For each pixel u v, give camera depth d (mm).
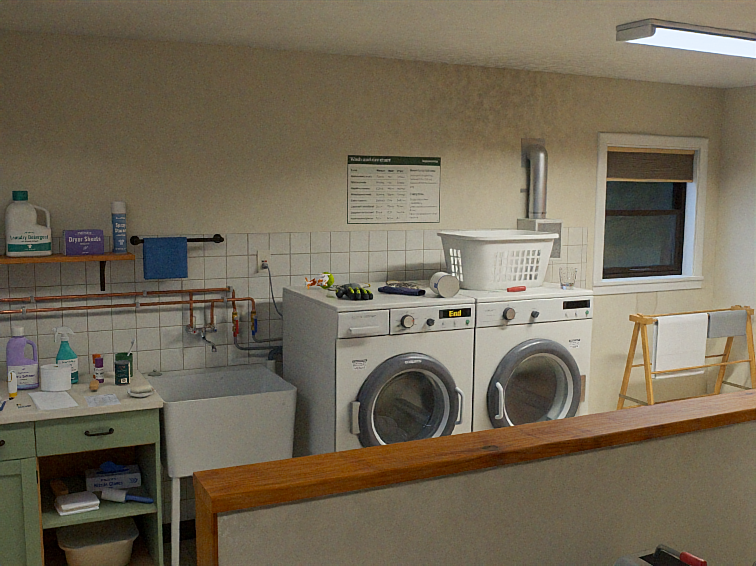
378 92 4301
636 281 5204
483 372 3825
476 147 4600
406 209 4449
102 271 3790
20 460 3178
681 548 2015
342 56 4190
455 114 4517
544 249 4135
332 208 4262
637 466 1915
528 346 3869
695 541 2035
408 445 1754
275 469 1599
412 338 3637
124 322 3864
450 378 3695
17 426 3159
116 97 3732
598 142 4963
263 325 4170
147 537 3737
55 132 3635
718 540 2073
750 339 5188
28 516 3213
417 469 1634
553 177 4856
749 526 2121
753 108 5186
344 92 4217
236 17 3232
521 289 3963
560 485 1817
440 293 3739
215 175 3975
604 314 5149
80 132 3681
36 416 3167
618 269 5291
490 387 3832
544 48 3907
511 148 4703
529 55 4134
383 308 3556
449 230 4585
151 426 3391
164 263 3826
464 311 3734
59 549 3733
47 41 3576
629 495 1914
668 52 3949
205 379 3943
